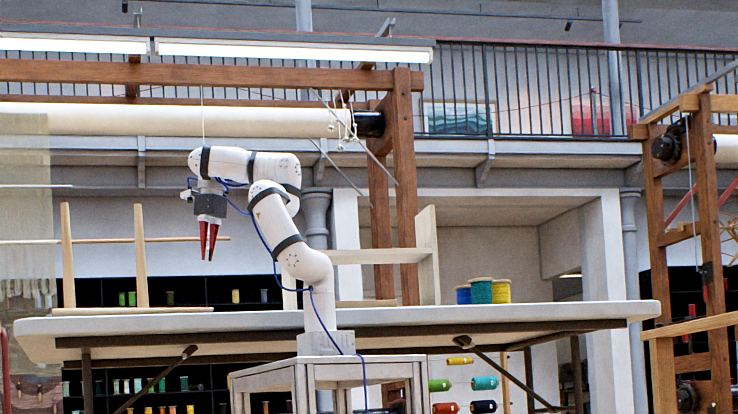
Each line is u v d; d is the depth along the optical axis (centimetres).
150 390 887.7
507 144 932.1
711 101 634.2
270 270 945.3
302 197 922.7
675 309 1043.0
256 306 920.0
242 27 1263.0
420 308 240.1
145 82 531.2
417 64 1364.4
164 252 922.8
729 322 295.3
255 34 494.4
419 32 1312.1
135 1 1171.0
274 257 214.9
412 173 559.6
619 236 991.1
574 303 249.7
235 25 1255.6
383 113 585.4
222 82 540.7
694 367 651.5
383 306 248.3
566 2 1251.0
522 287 1121.6
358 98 1342.6
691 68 1463.9
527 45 941.7
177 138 860.3
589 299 1022.8
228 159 225.9
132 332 224.8
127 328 223.7
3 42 466.4
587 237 1020.2
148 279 890.1
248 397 231.3
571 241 1054.1
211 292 930.4
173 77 534.6
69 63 522.2
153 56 1280.7
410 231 557.8
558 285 1641.1
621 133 1003.8
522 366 1117.5
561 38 1361.4
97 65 525.5
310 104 607.0
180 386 920.0
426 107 1362.4
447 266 1101.7
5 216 891.2
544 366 1123.8
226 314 229.1
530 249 1125.8
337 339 215.9
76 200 906.2
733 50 991.5
